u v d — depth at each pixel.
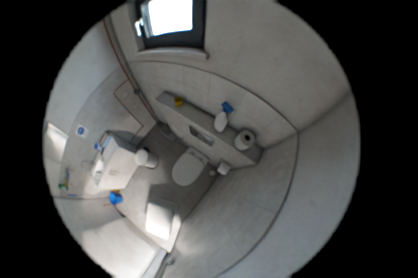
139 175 1.561
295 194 0.163
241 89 0.360
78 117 0.341
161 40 0.307
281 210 0.177
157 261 0.538
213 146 0.836
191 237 0.553
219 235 0.341
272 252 0.067
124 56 0.491
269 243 0.107
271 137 0.459
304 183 0.149
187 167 1.230
